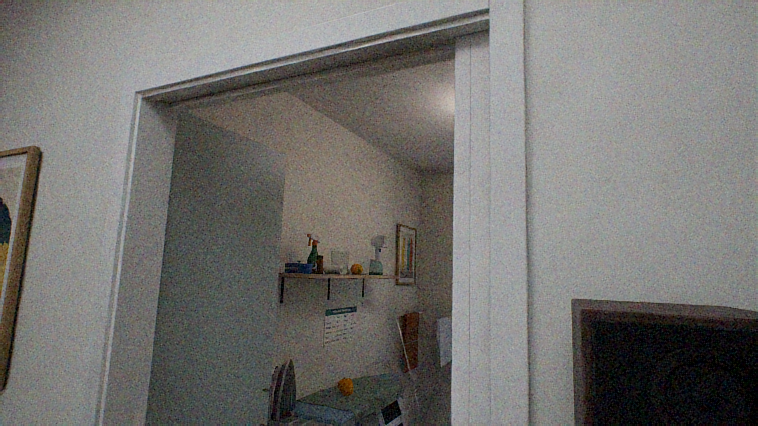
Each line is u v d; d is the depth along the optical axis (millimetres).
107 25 1244
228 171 1526
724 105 562
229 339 1506
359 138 3264
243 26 989
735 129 553
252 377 1602
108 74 1206
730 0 576
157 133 1159
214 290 1453
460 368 700
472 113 753
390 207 3738
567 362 600
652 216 580
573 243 618
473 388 686
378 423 3111
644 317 355
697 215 558
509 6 697
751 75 554
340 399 2447
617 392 351
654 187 583
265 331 1673
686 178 569
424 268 4305
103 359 1025
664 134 587
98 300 1058
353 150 3174
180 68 1047
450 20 752
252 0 988
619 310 370
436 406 4057
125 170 1088
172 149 1200
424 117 2808
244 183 1595
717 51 574
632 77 615
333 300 2864
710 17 583
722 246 542
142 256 1110
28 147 1275
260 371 1641
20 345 1206
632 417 345
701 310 411
